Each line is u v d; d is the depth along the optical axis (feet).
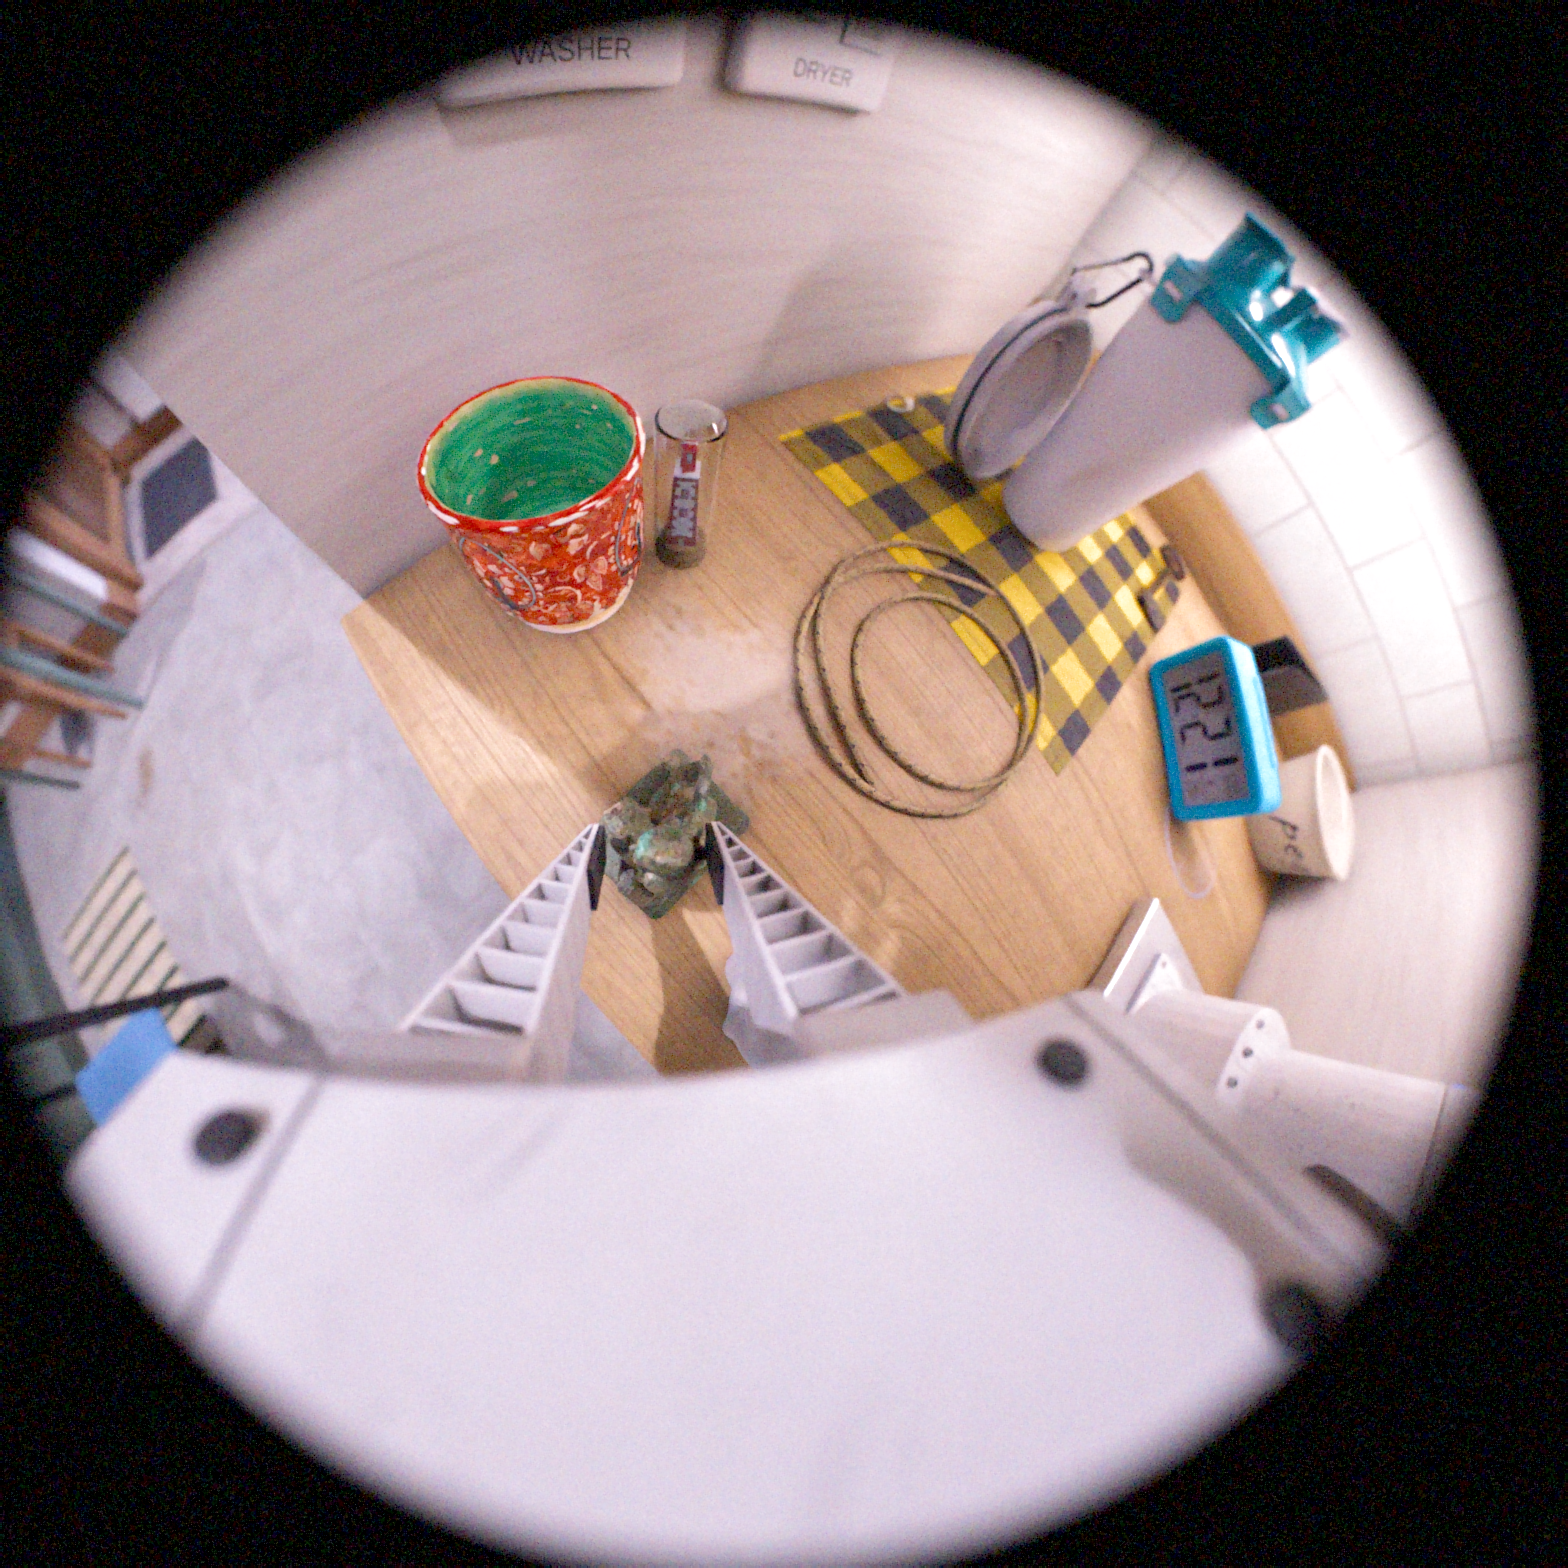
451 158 0.174
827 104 0.244
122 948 2.243
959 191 0.450
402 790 3.186
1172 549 1.054
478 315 0.356
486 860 0.601
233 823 2.773
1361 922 0.684
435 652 0.621
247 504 3.050
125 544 2.578
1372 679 0.750
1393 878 0.653
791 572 0.763
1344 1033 0.564
